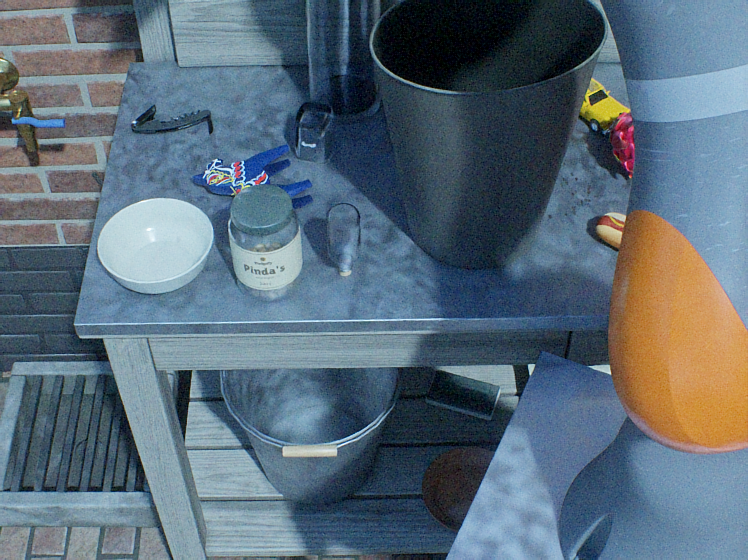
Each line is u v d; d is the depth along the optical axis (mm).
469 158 1188
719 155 806
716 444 859
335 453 1627
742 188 808
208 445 1927
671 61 799
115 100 1753
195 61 1600
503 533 1189
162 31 1581
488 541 1183
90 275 1339
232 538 1806
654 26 789
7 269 2054
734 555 1041
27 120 1635
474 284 1333
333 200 1426
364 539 1807
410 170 1246
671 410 846
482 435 1944
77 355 2256
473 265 1341
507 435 1273
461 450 1896
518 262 1357
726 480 984
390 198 1429
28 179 1879
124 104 1553
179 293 1321
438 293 1323
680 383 835
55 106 1758
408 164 1240
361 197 1430
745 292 818
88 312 1300
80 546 2032
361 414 1931
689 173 818
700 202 816
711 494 989
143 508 1999
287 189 1390
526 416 1291
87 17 1628
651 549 1052
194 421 1959
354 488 1846
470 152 1181
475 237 1297
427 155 1201
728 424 844
